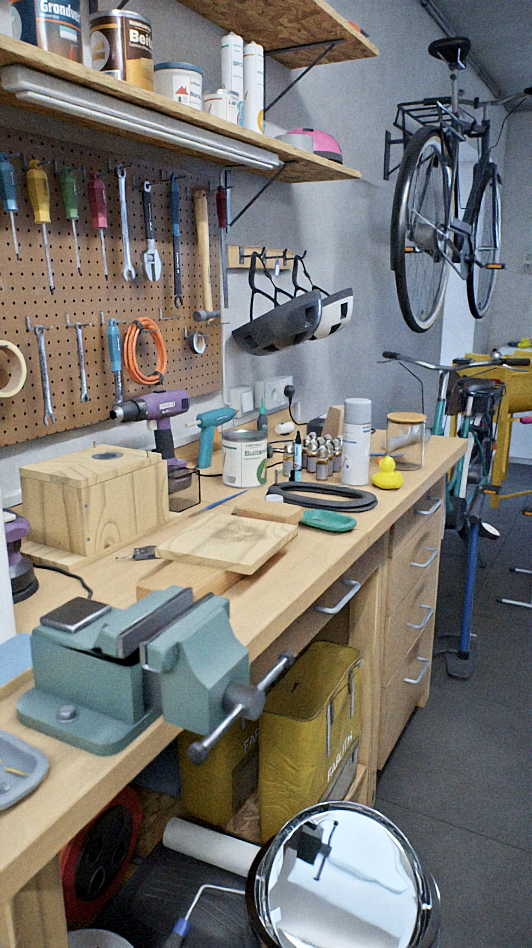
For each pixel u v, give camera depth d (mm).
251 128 1621
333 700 1418
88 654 720
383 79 2728
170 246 1609
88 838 1230
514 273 5230
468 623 2474
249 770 1569
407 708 1995
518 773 1954
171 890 1341
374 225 2852
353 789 1656
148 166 1503
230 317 1934
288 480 1642
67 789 646
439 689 2354
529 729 2145
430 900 1072
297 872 1133
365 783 1753
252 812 1583
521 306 5264
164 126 1241
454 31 3436
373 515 1399
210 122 1323
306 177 2011
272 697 1461
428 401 4021
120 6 1299
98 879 1270
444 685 2377
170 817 1568
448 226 2436
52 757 689
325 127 2317
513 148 5026
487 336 5386
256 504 1266
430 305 3785
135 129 1194
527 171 5020
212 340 1823
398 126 2249
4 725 738
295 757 1370
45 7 1018
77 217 1275
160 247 1577
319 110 2261
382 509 1436
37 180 1184
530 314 5248
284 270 2188
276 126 2023
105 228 1346
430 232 2394
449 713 2223
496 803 1842
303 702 1648
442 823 1773
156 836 1514
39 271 1270
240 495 1527
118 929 1292
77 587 1069
